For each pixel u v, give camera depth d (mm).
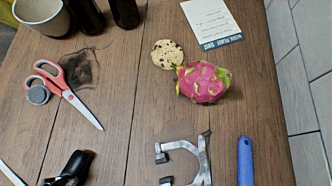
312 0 281
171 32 413
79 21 363
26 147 322
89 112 338
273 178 305
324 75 252
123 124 337
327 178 239
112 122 339
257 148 323
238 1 447
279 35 366
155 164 313
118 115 344
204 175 291
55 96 357
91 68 379
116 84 367
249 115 344
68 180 253
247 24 422
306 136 280
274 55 381
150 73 376
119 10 360
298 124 300
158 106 350
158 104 352
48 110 347
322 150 249
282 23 358
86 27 380
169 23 422
